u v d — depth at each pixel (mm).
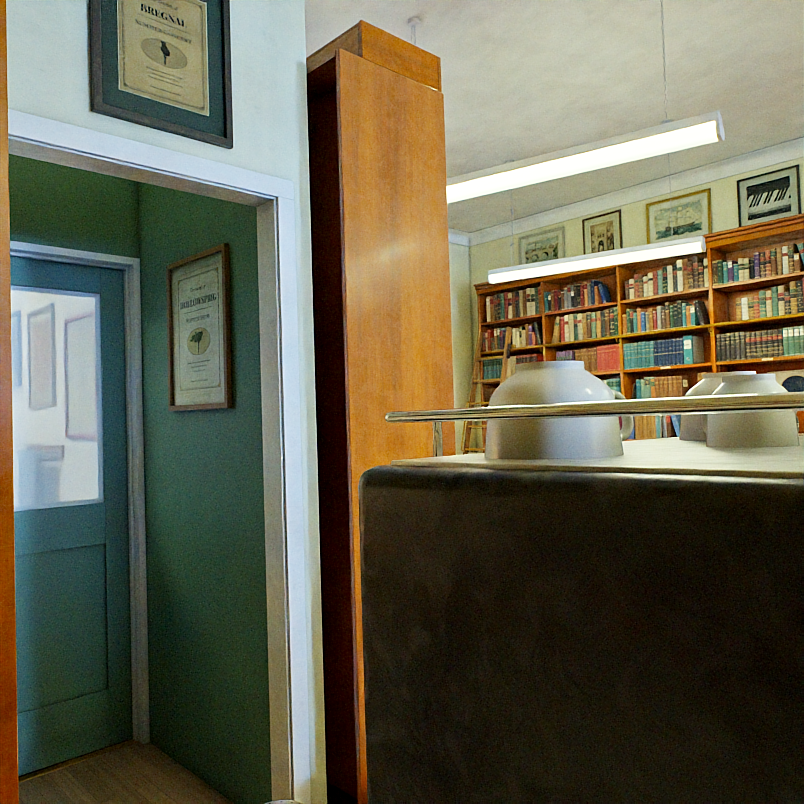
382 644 450
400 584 438
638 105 5068
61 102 1773
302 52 2302
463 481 403
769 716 281
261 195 2167
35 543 2768
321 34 4015
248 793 2395
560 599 353
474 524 394
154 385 2925
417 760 427
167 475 2839
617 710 330
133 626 2988
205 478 2609
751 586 286
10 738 1340
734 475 310
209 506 2587
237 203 2436
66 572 2855
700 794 302
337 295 2416
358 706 2142
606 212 7188
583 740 343
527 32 4062
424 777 423
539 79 4631
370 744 459
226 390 2453
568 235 7517
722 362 5998
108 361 2994
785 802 277
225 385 2458
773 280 5760
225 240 2497
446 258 2502
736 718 291
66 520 2850
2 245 1367
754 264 5821
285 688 2160
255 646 2360
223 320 2467
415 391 2366
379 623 452
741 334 5899
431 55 2499
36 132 1714
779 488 283
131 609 3000
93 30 1815
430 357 2423
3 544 1346
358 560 2164
